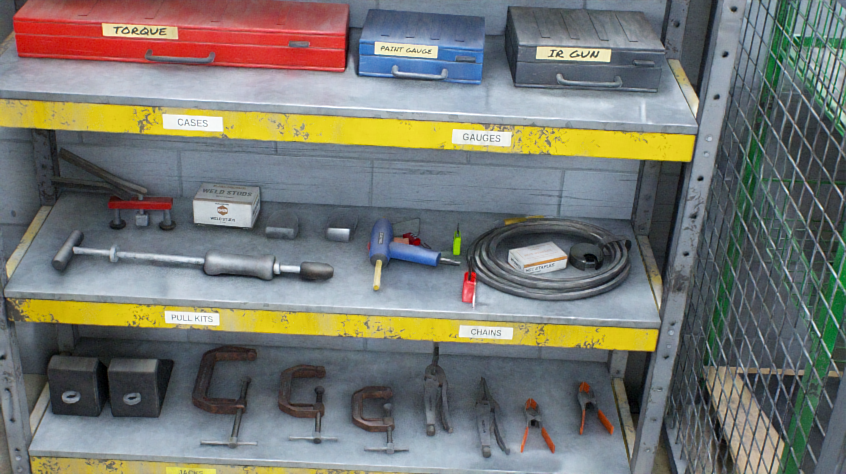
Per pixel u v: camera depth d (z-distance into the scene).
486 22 2.262
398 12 2.140
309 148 2.401
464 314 2.129
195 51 2.029
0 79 1.943
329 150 2.404
